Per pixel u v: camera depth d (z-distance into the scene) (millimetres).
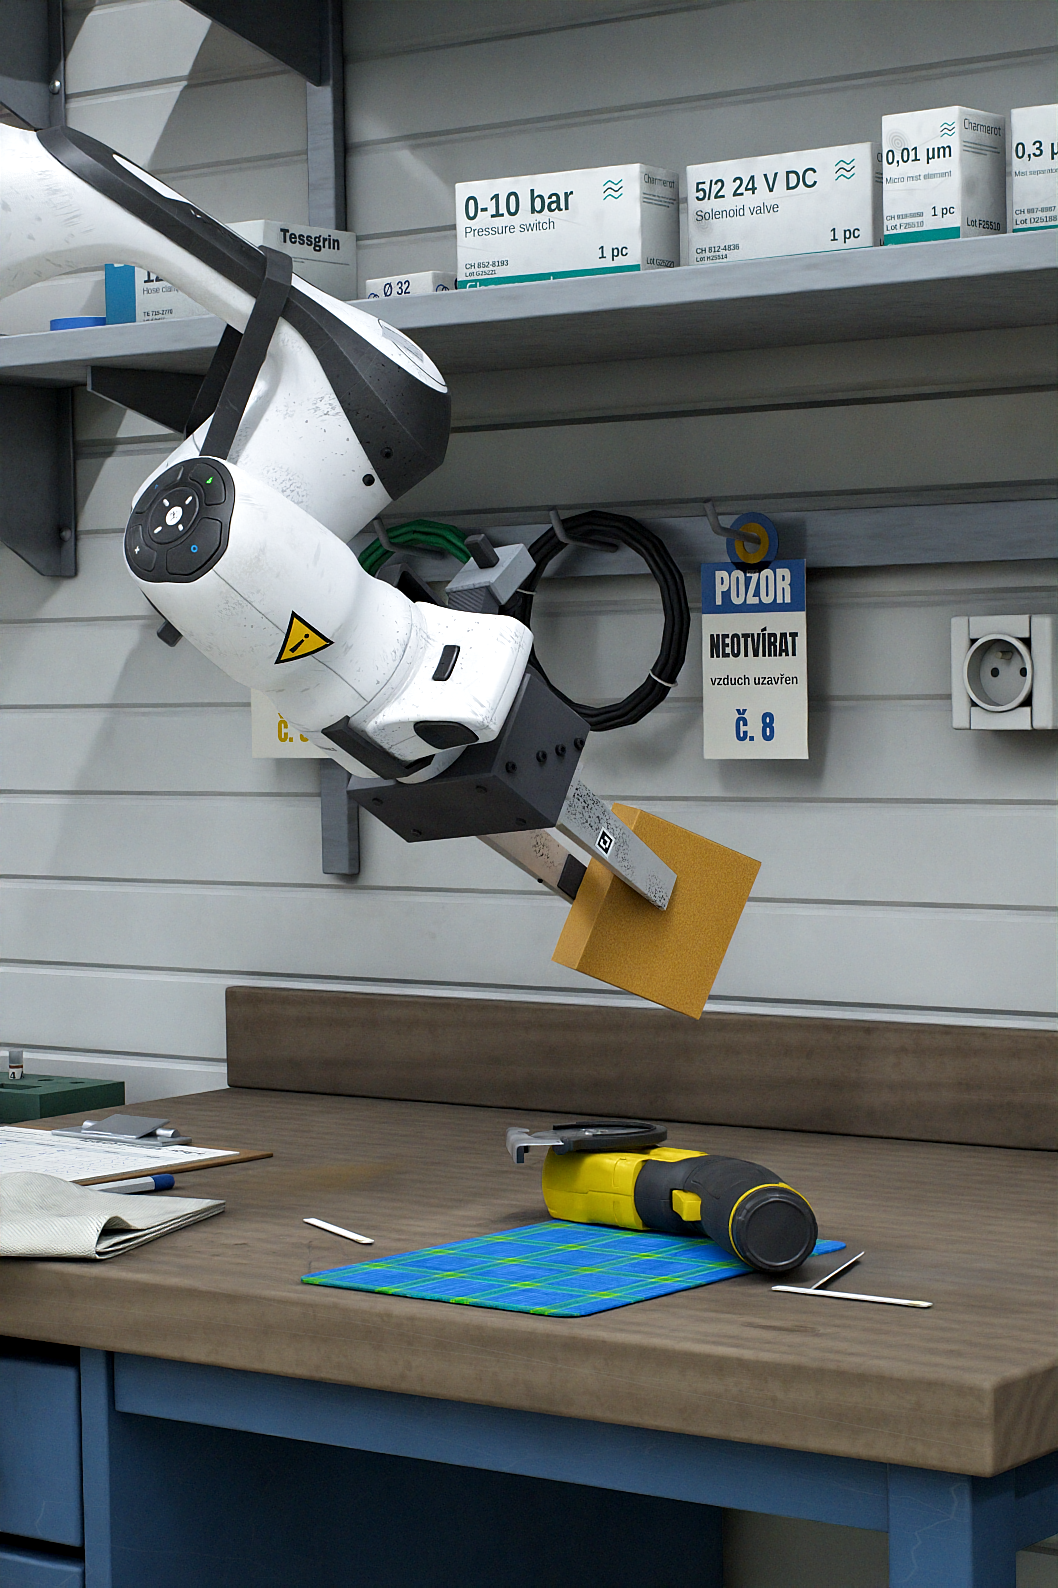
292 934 2368
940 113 1805
